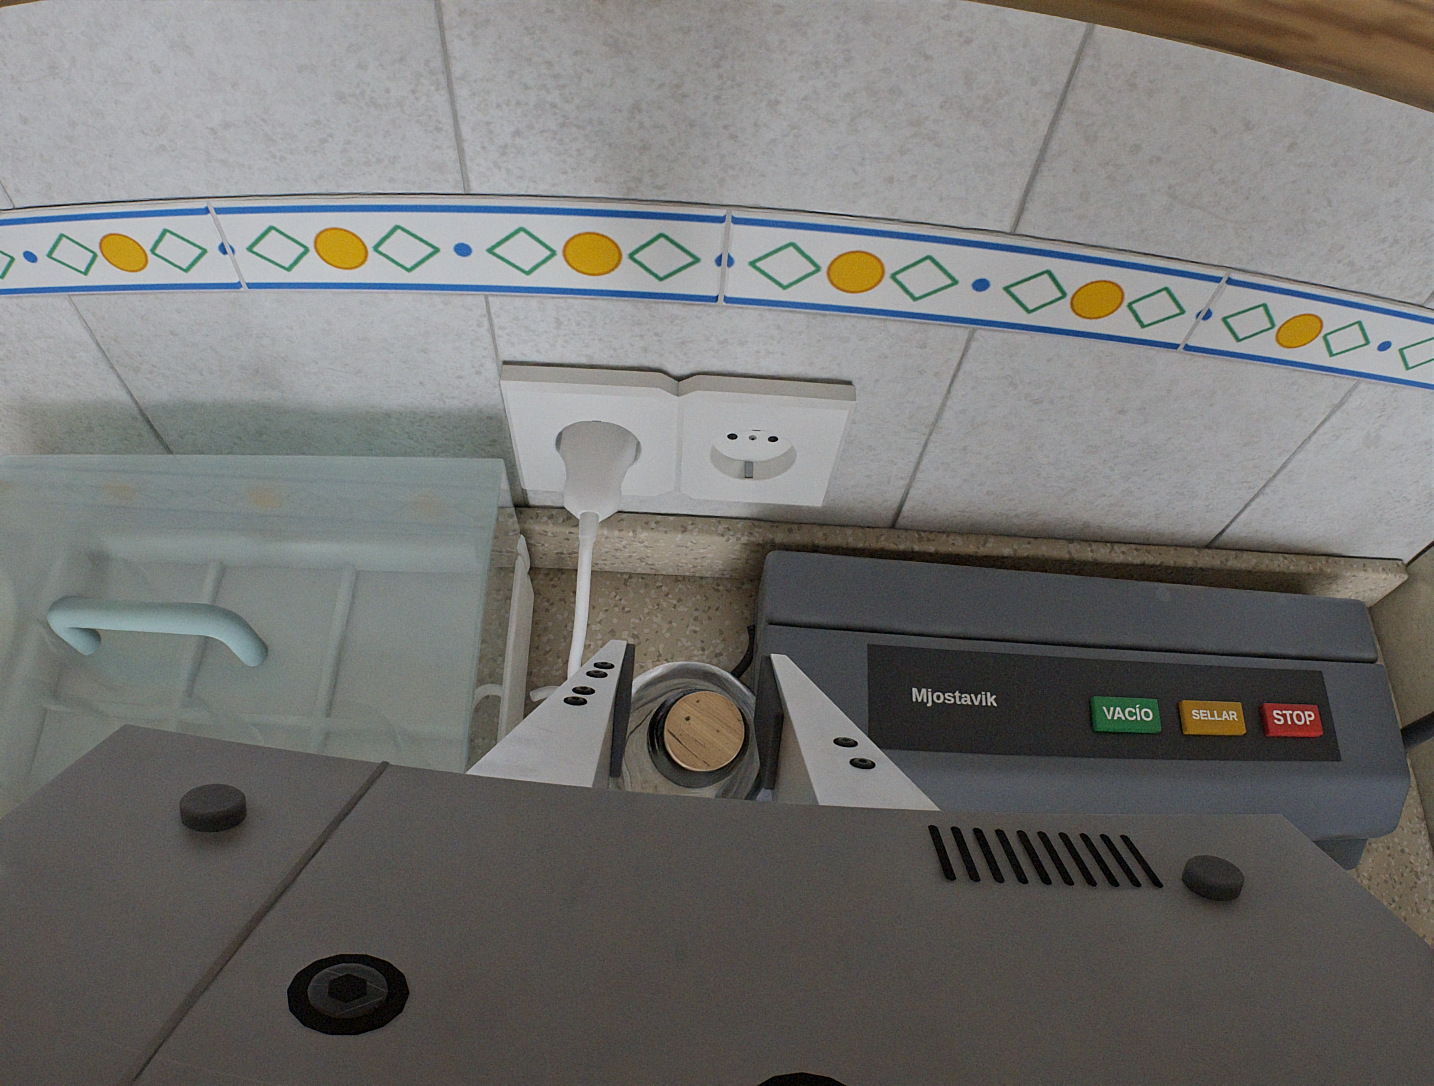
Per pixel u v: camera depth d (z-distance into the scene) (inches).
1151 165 11.27
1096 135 10.95
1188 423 16.12
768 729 6.74
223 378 15.49
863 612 17.25
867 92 10.65
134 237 12.38
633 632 19.68
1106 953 2.65
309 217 12.29
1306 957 2.60
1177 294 13.25
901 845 3.26
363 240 12.73
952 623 17.27
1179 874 3.14
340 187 11.90
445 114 10.95
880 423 16.50
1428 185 10.89
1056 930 2.77
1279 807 16.07
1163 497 18.30
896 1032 2.26
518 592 17.19
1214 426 16.15
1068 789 15.84
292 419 16.59
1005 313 13.88
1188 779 15.93
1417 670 19.73
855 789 5.06
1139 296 13.36
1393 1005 2.32
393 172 11.73
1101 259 12.77
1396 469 17.01
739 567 20.03
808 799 5.17
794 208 12.34
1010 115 10.81
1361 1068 2.06
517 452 16.53
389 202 12.13
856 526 19.44
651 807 3.37
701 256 13.09
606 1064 2.05
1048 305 13.67
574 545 19.36
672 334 14.61
